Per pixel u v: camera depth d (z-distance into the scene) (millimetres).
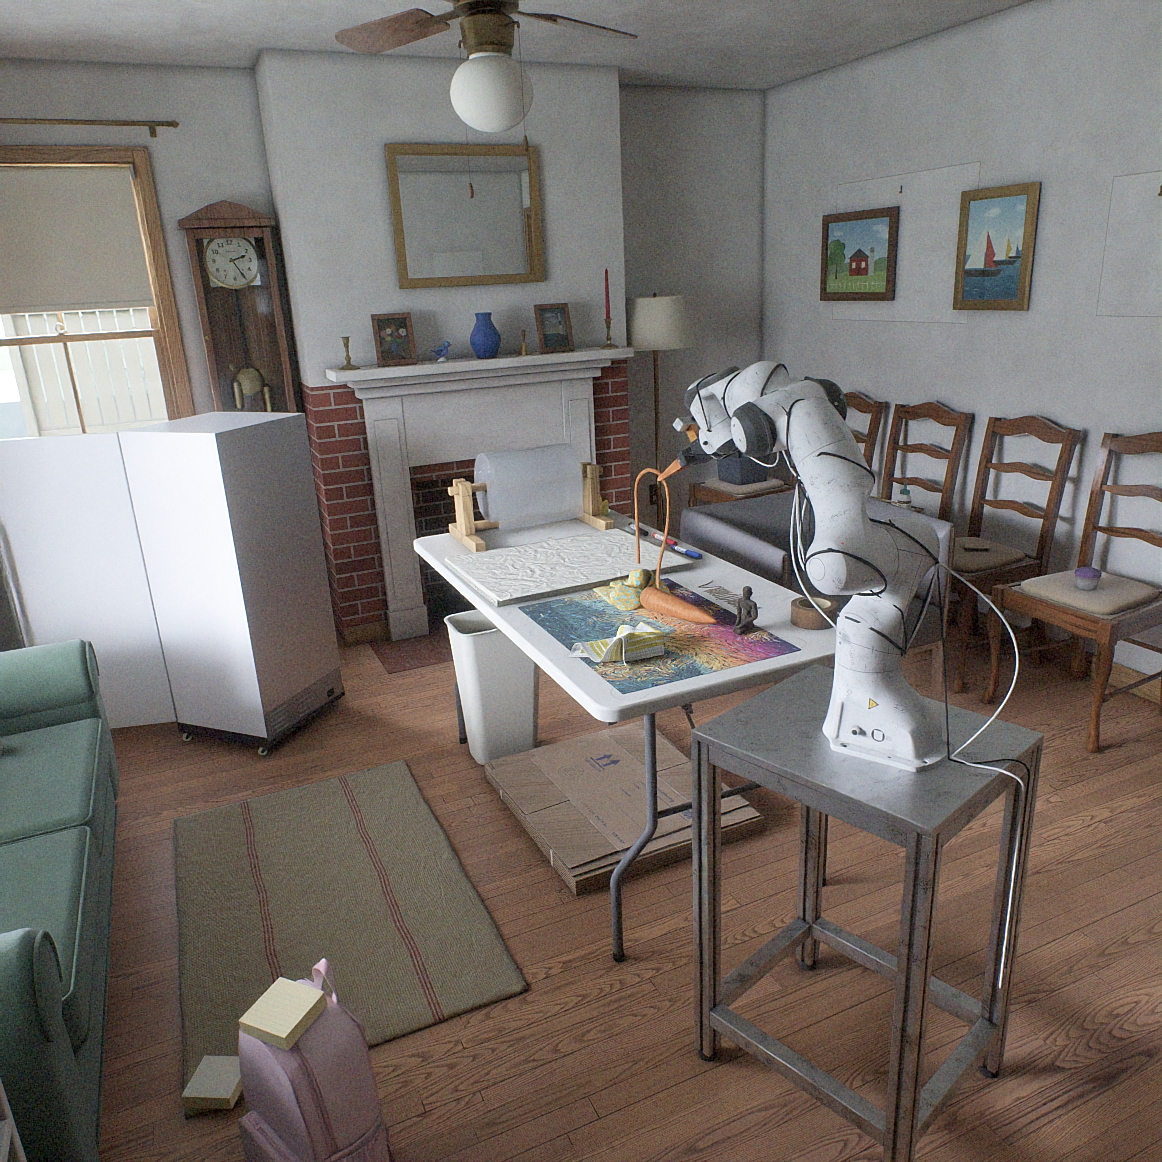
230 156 3799
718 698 3521
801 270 4707
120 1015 2103
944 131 3748
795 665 2004
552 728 3349
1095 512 3303
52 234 3601
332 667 3520
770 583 2519
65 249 3632
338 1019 1584
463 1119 1800
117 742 3403
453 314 4012
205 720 3301
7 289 3587
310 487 3318
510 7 2066
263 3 2906
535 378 4155
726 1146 1718
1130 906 2296
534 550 2852
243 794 3008
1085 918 2262
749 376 1739
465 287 4002
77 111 3543
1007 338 3643
